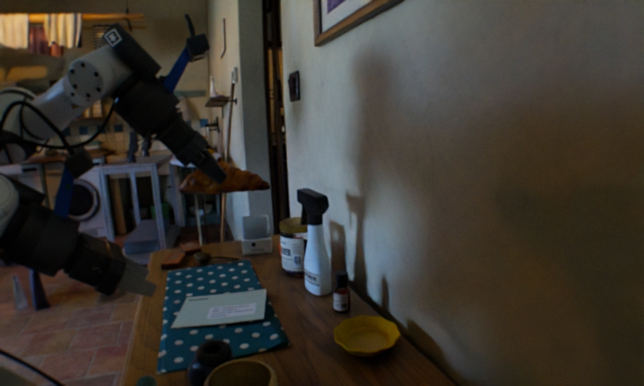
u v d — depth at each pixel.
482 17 0.370
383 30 0.563
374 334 0.552
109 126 3.917
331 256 0.886
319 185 0.917
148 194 4.211
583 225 0.288
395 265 0.602
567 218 0.302
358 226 0.724
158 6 3.934
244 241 0.929
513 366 0.370
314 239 0.694
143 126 0.536
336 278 0.623
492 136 0.380
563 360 0.309
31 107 0.438
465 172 0.426
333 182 0.827
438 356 0.504
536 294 0.339
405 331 0.587
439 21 0.437
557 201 0.311
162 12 3.964
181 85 4.185
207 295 0.702
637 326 0.244
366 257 0.703
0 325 1.807
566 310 0.306
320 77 0.840
